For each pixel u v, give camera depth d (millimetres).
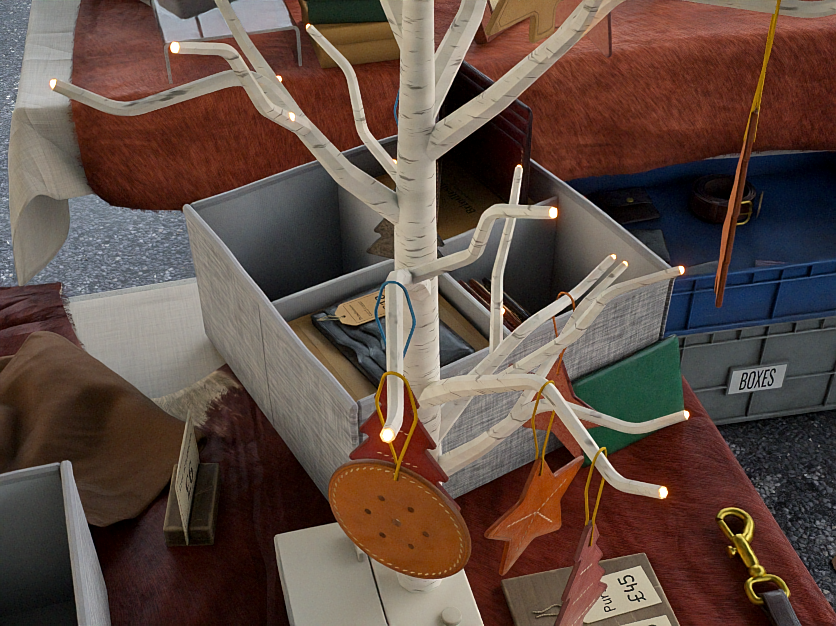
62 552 712
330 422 739
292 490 817
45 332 910
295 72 1293
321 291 809
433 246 549
